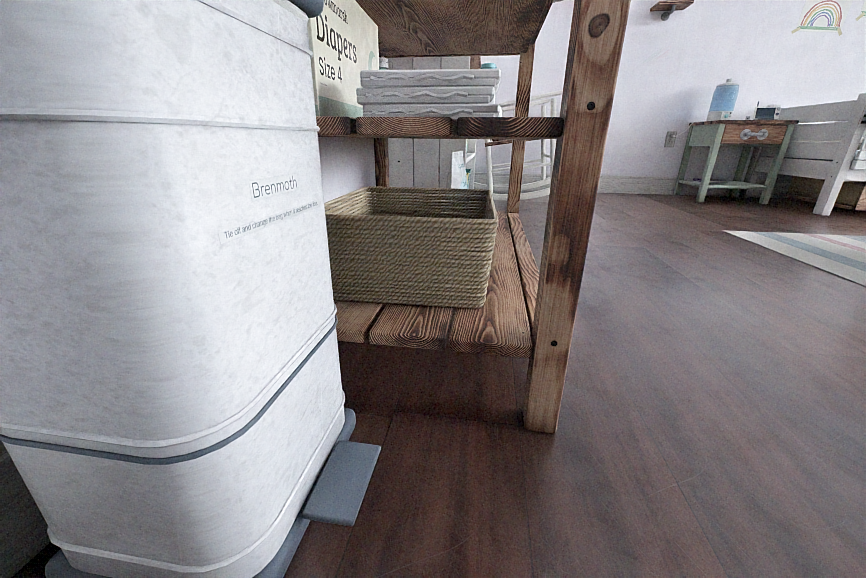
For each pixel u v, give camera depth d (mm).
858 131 2025
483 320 560
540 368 496
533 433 533
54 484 278
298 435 362
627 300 984
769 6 2493
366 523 405
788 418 568
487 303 618
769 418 567
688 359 720
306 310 361
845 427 551
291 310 332
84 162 181
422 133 414
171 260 213
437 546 383
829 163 2181
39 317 217
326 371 419
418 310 590
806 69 2585
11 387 244
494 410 577
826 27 2487
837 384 650
